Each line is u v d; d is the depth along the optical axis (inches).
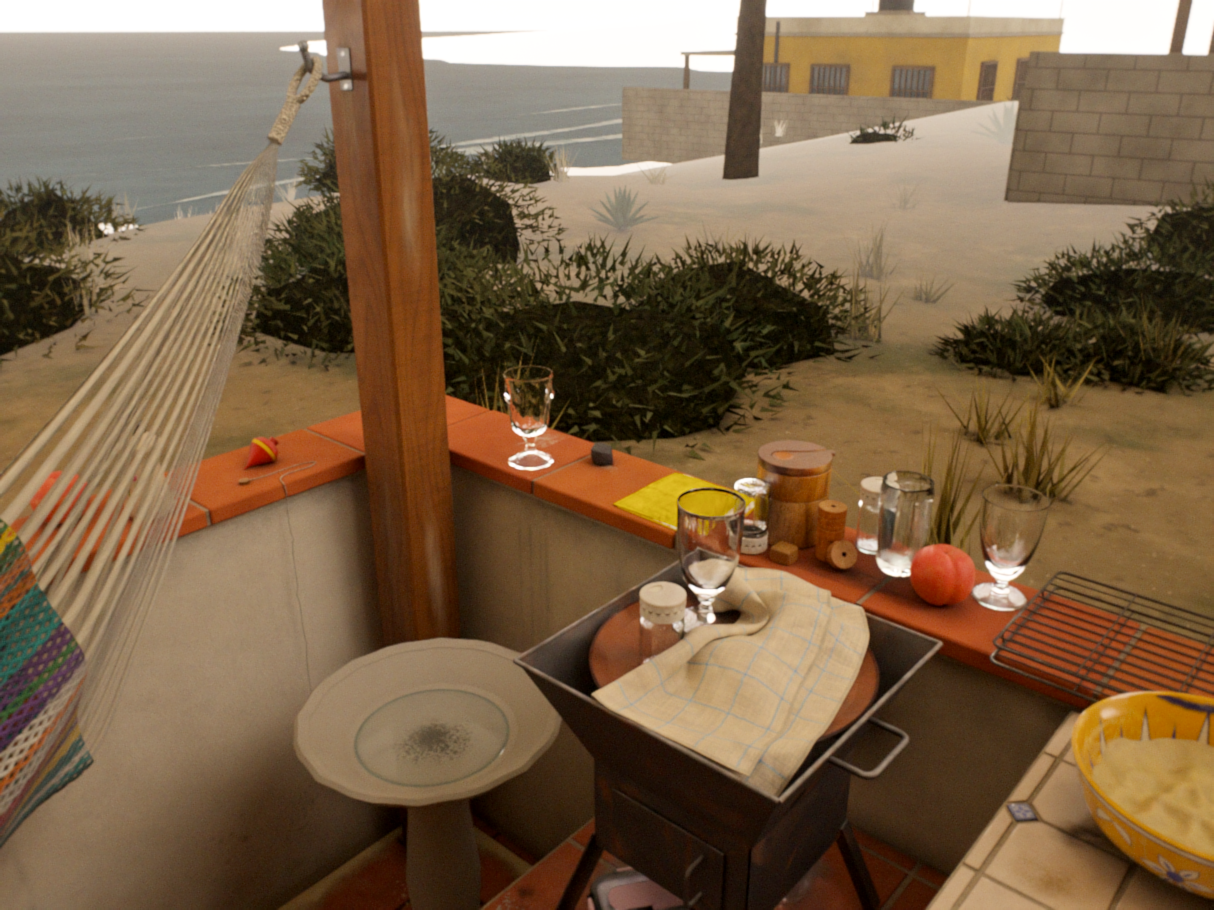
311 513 72.43
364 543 76.84
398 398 67.41
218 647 69.39
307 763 58.01
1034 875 38.85
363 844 84.96
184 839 71.27
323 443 75.60
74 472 50.78
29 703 48.68
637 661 48.26
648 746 43.75
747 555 59.72
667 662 45.36
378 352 67.03
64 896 65.36
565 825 80.30
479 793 56.01
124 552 51.52
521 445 75.28
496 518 74.62
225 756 72.13
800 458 59.75
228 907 75.81
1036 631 50.38
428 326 67.74
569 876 56.80
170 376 53.74
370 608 78.96
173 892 71.71
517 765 58.13
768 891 46.90
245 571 69.48
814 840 49.69
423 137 63.58
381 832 86.25
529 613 75.35
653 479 69.68
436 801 55.32
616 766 48.29
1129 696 43.16
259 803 75.53
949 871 56.98
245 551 69.08
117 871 67.85
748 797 40.44
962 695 53.10
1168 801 40.01
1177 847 35.34
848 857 52.94
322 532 73.59
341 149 63.32
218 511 65.84
